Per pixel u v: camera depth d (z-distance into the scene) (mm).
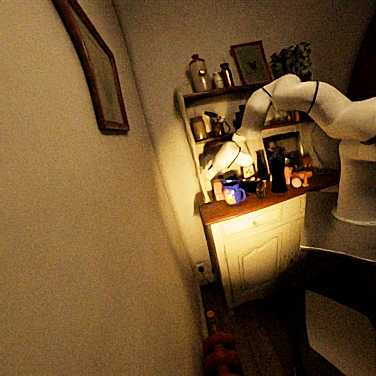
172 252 809
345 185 442
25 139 143
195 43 900
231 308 1078
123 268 288
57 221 162
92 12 440
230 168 1152
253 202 850
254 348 887
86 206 232
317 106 363
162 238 689
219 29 881
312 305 785
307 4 888
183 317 584
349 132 330
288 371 799
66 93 223
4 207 114
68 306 142
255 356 858
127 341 211
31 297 117
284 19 894
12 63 157
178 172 1167
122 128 461
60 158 190
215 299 1314
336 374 638
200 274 1478
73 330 141
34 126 156
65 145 206
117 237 308
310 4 890
